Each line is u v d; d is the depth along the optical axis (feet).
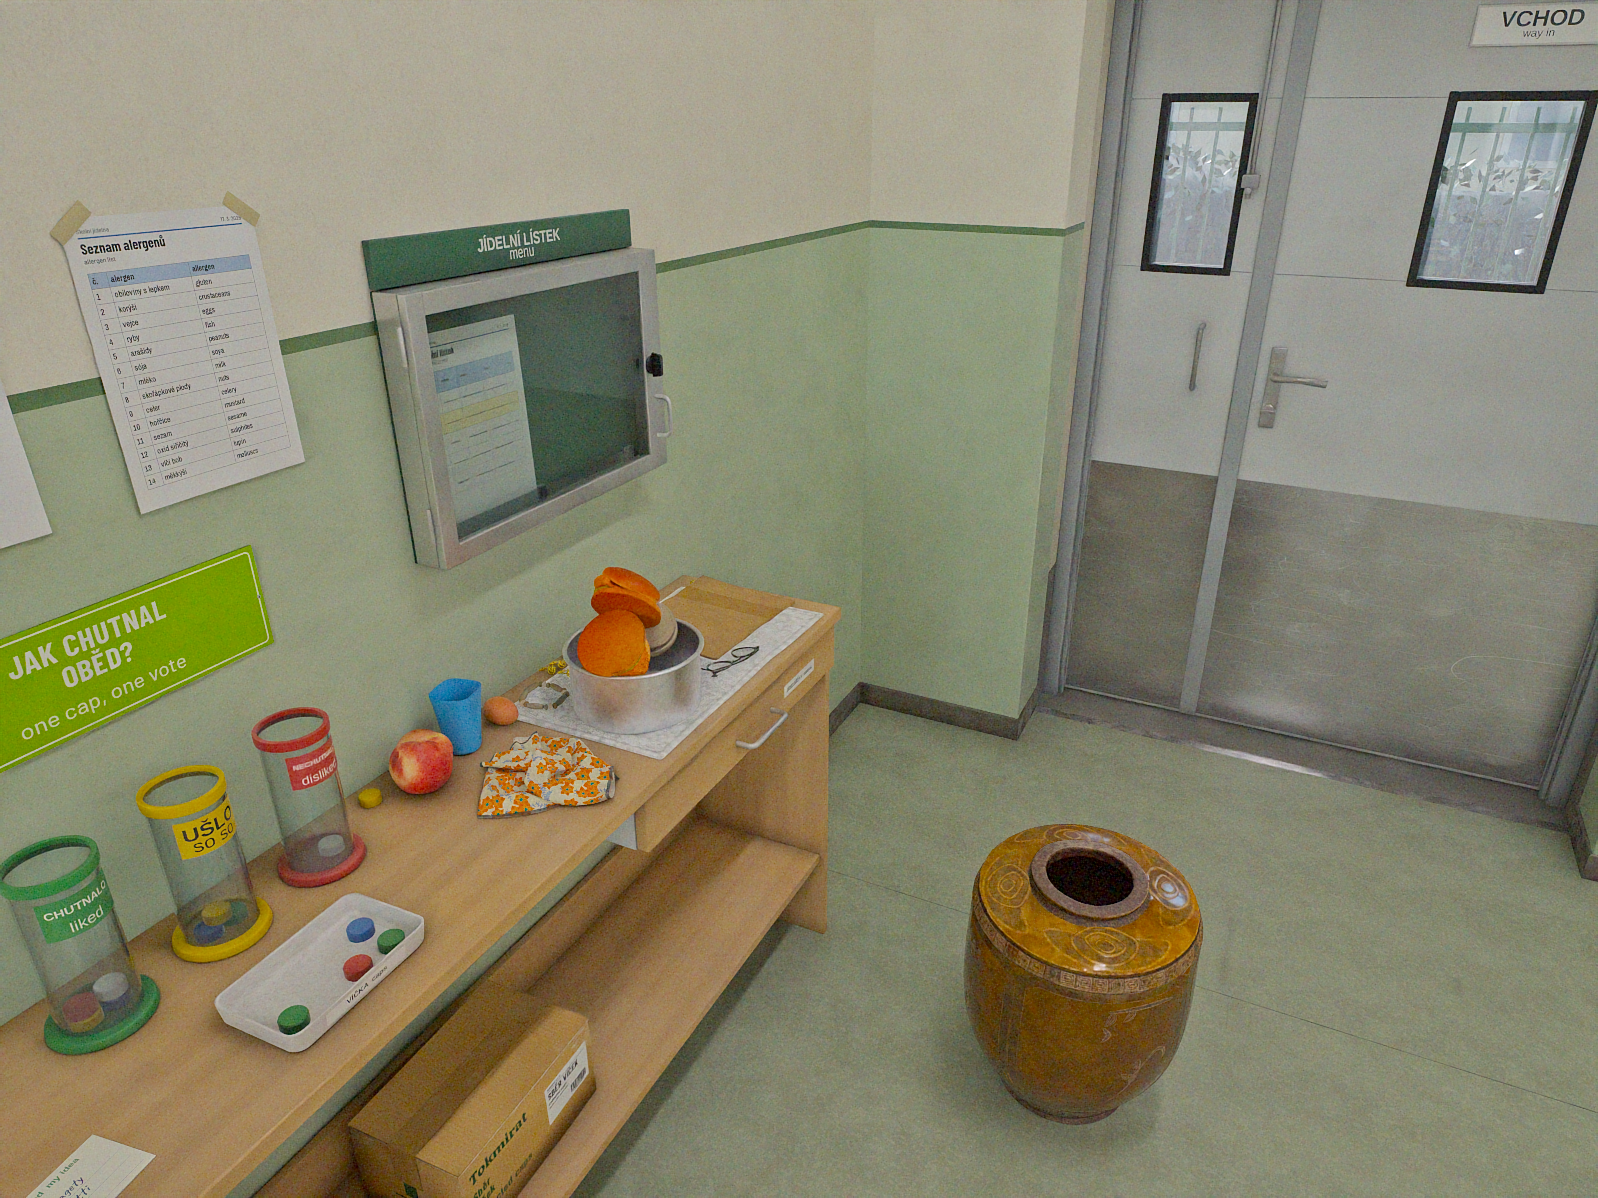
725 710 5.475
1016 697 9.915
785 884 7.107
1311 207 8.385
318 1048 3.487
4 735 3.406
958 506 9.442
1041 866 5.943
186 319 3.705
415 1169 4.702
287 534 4.250
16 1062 3.434
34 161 3.199
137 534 3.696
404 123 4.396
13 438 3.275
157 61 3.467
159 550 3.779
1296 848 8.595
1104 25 8.128
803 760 7.133
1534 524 8.529
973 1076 6.548
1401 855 8.515
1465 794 9.284
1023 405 8.831
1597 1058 6.680
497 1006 5.451
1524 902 8.007
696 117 6.284
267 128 3.855
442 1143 4.723
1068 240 8.354
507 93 4.885
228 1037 3.528
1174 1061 6.654
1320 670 9.728
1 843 3.476
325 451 4.342
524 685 5.712
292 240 4.029
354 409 4.434
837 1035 6.838
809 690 6.884
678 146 6.173
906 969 7.369
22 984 3.623
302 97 3.958
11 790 3.474
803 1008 7.045
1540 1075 6.561
